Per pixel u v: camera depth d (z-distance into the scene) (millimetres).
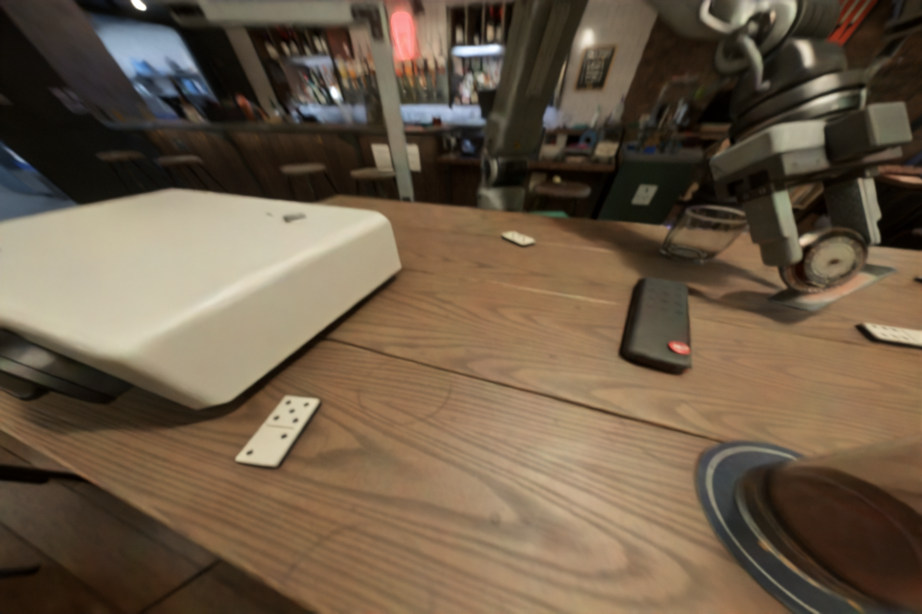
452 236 424
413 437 167
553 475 150
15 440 1047
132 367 124
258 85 4383
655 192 1820
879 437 166
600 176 1852
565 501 140
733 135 235
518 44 402
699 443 164
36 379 127
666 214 1904
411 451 160
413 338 238
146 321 126
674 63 2845
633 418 179
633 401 187
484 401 187
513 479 148
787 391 193
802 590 113
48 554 779
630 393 192
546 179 1981
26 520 844
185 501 140
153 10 3202
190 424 174
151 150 3649
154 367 128
